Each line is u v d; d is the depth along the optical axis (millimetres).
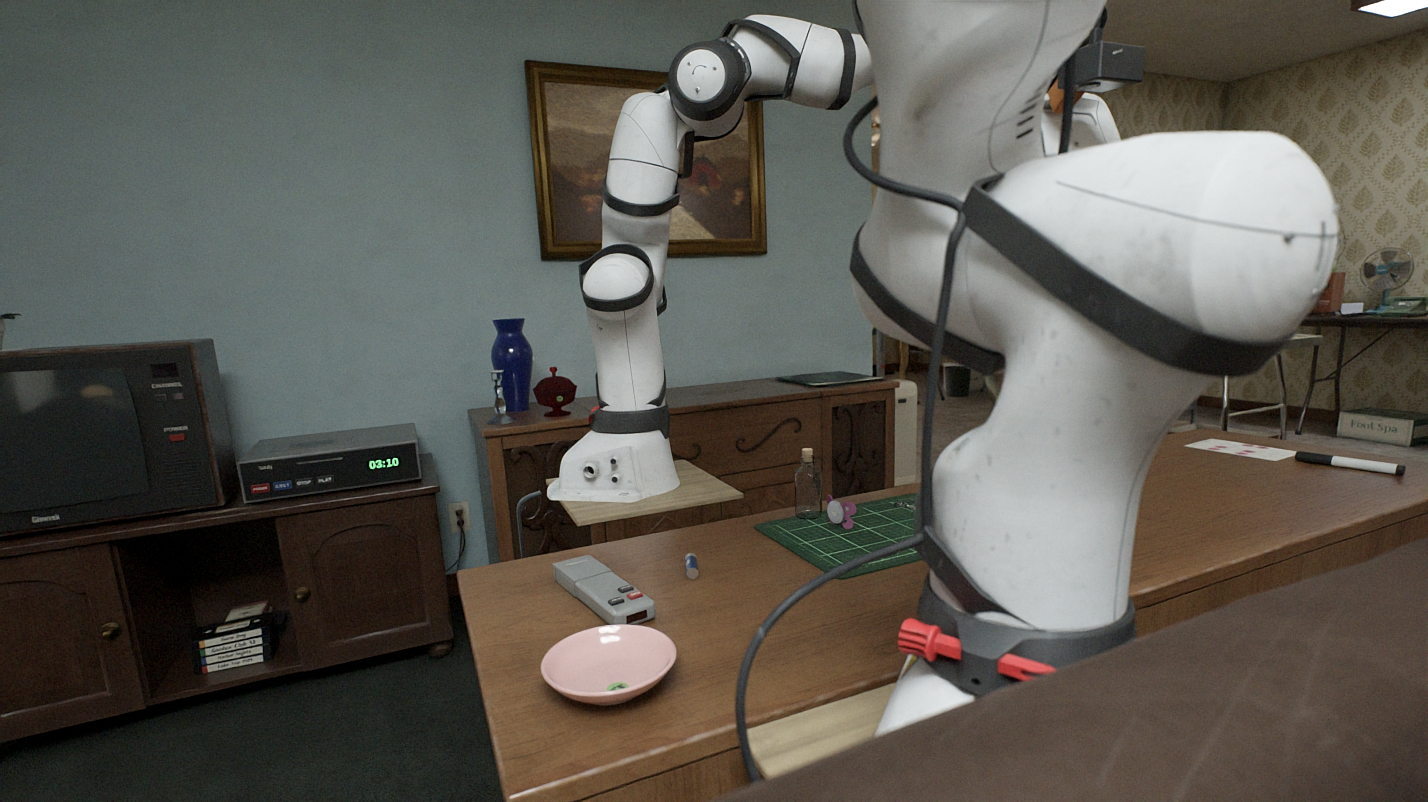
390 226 2286
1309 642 228
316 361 2260
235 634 1934
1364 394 4568
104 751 1738
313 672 2068
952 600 398
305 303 2221
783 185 2859
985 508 370
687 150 1077
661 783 521
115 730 1824
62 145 1920
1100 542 356
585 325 2612
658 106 1032
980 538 375
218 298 2122
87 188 1956
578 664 616
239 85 2060
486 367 2487
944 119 336
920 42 312
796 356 3017
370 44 2180
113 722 1861
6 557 1620
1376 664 215
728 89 969
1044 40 302
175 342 1727
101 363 1663
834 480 2636
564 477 1144
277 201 2145
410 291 2343
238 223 2113
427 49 2247
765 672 612
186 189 2047
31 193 1909
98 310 2008
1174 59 4475
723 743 538
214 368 1894
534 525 2165
